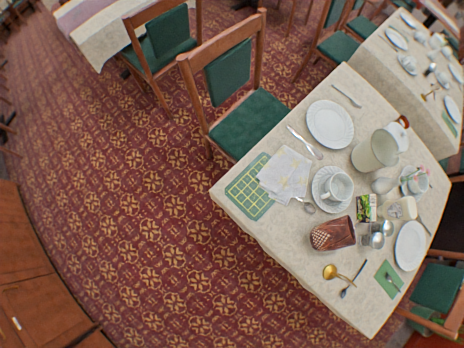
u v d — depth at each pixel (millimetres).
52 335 611
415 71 728
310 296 1151
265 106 944
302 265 513
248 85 1526
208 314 1108
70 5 835
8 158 1305
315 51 1122
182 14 746
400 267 508
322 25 935
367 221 491
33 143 1353
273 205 554
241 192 557
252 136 902
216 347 1043
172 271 1173
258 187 562
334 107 625
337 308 479
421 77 743
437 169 606
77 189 1274
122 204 1265
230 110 970
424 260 1201
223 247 1225
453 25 1086
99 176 1306
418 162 608
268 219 544
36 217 1194
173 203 1282
